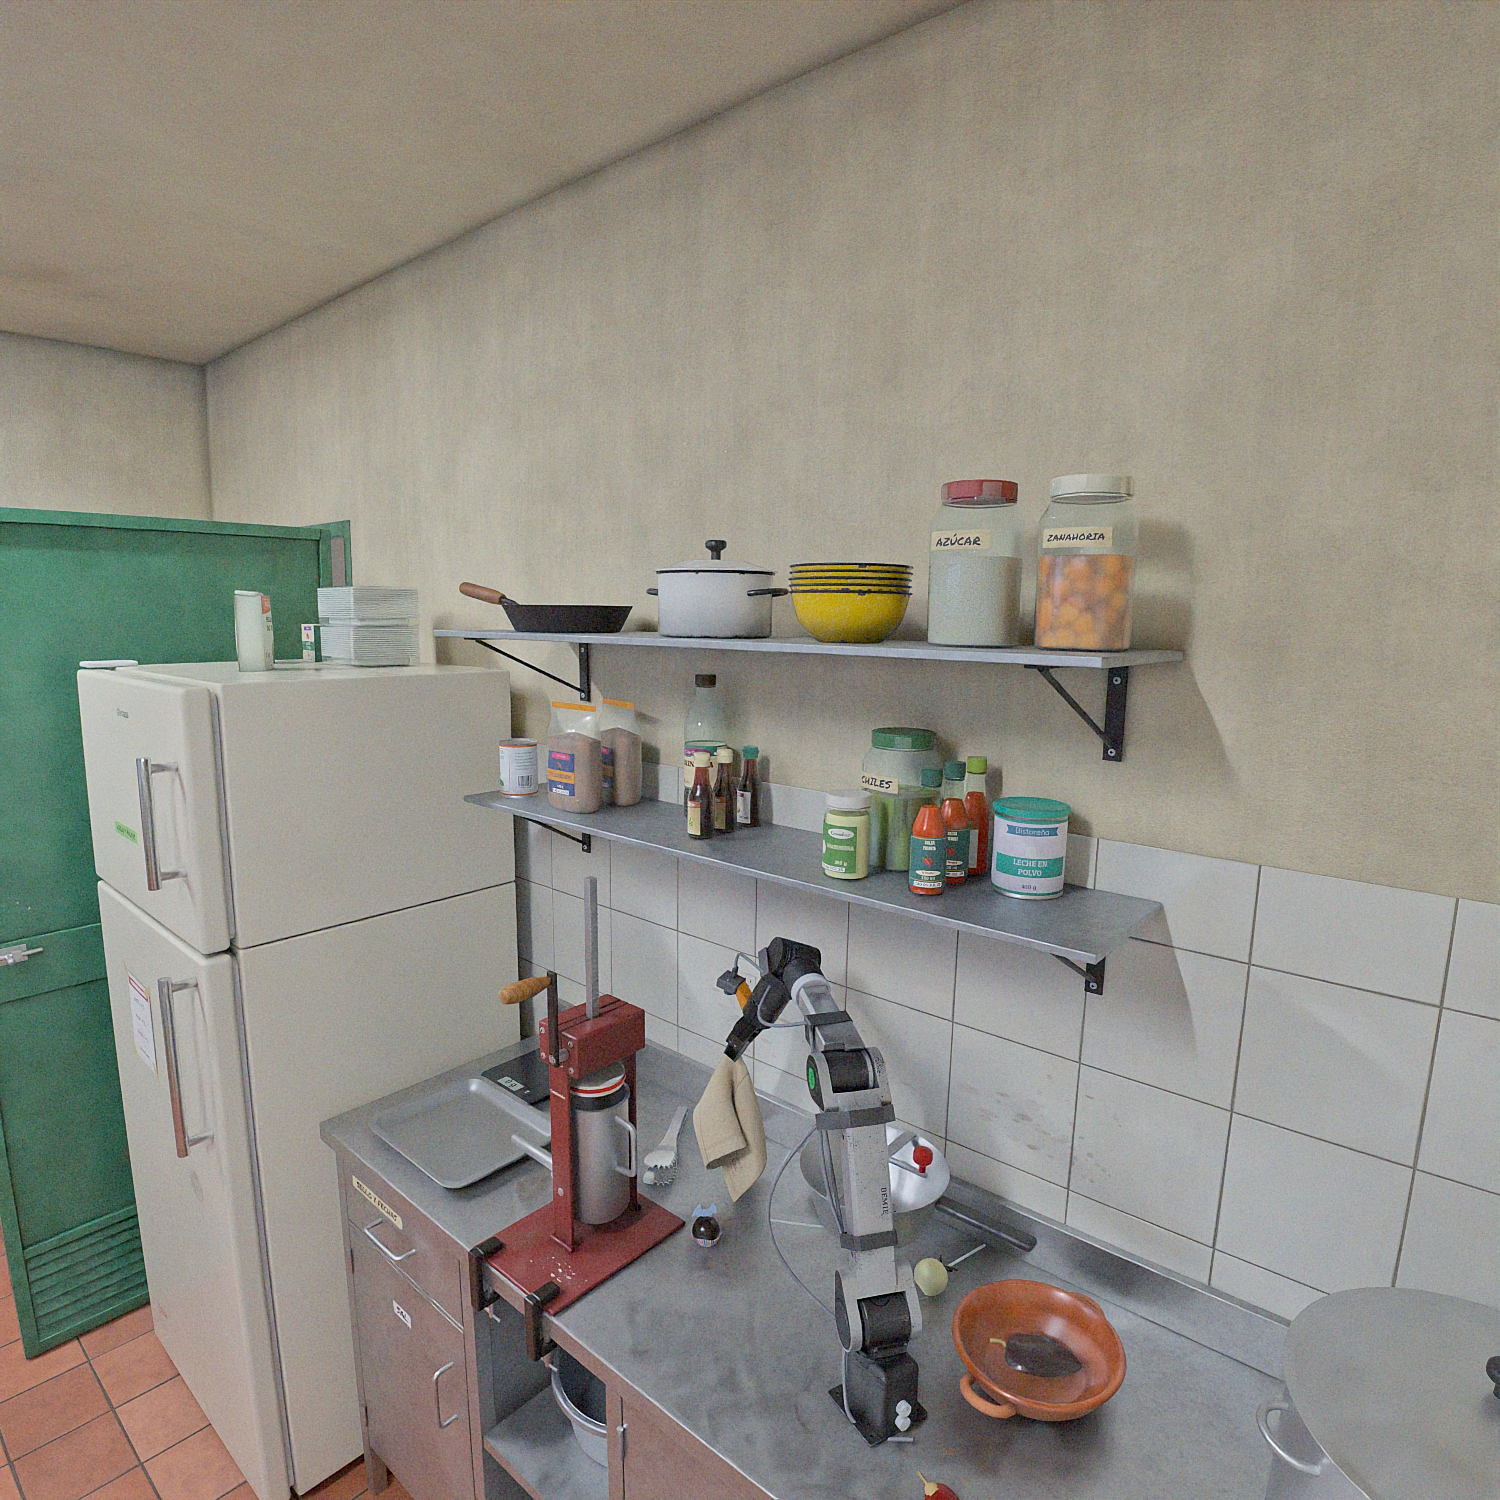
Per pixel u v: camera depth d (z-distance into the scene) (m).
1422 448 0.941
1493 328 0.889
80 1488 1.778
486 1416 1.456
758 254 1.491
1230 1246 1.154
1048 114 1.158
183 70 1.362
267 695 1.574
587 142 1.611
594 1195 1.338
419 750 1.814
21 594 1.960
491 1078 1.822
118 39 1.275
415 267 2.167
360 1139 1.625
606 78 1.408
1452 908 0.964
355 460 2.451
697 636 1.327
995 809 1.200
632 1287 1.277
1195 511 1.099
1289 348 1.013
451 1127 1.671
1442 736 0.957
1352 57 0.936
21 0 1.174
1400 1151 1.017
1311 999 1.066
